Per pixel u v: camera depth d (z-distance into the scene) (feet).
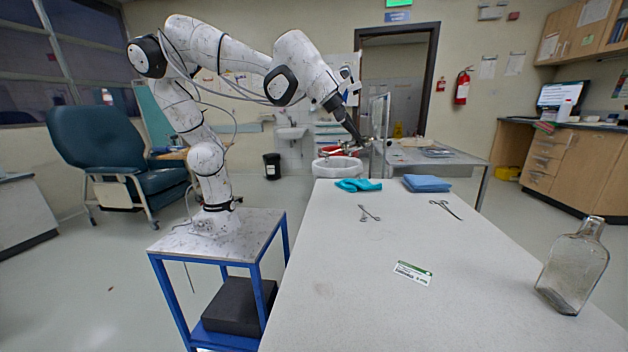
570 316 1.359
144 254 5.984
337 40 9.729
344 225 2.521
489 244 2.073
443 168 4.201
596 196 6.054
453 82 9.706
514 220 6.793
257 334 3.131
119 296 4.627
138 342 3.672
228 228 2.837
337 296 1.589
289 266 1.912
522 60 9.052
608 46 6.424
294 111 11.150
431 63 9.523
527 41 8.800
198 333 3.301
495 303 1.474
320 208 2.966
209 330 3.312
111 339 3.739
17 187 6.100
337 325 1.379
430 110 10.262
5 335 3.874
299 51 1.572
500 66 9.242
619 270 4.675
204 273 5.185
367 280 1.721
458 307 1.459
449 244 2.102
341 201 3.151
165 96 2.181
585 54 7.048
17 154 7.023
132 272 5.319
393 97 21.740
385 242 2.179
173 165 8.700
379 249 2.079
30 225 6.367
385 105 22.119
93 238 6.881
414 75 20.787
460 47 9.193
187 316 4.108
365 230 2.402
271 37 10.050
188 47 1.793
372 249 2.084
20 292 4.839
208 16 10.084
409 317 1.408
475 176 10.810
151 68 1.856
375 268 1.842
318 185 3.826
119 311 4.271
